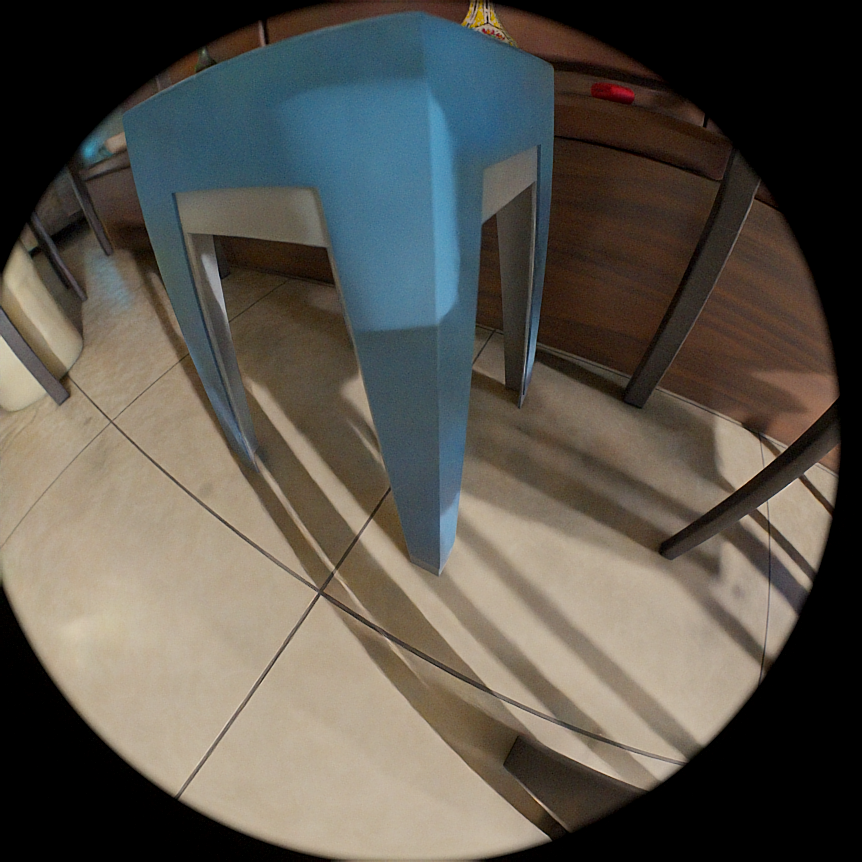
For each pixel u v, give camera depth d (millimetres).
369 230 158
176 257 254
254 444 539
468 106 130
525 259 404
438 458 250
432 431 233
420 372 204
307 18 571
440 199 138
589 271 529
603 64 439
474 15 347
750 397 495
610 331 584
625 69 425
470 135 141
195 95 139
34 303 599
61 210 1623
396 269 165
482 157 160
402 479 295
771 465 239
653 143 322
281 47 106
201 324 304
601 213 452
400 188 136
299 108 127
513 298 459
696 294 386
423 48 91
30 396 656
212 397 409
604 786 125
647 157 358
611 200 430
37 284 607
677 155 316
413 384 213
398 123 116
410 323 184
